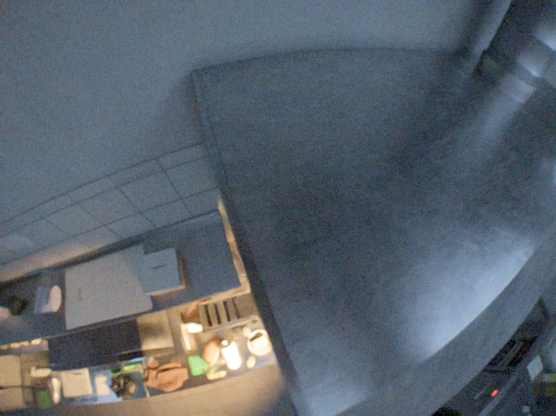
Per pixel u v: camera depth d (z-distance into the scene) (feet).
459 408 3.984
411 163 0.893
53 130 1.119
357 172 0.856
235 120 1.004
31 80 0.802
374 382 0.491
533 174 0.915
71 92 1.009
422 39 1.591
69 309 2.060
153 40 1.025
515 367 3.839
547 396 2.884
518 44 1.102
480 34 1.632
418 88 1.251
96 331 2.141
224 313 4.190
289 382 0.500
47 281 2.208
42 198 1.471
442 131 1.028
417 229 0.732
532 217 0.758
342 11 1.243
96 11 0.743
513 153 0.994
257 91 1.133
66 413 4.697
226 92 1.130
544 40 0.895
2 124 0.852
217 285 2.371
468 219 0.753
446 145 0.971
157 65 1.162
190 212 2.589
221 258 2.531
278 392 6.074
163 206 2.302
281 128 0.976
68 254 2.242
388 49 1.585
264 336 4.442
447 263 0.664
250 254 0.687
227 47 1.249
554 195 0.839
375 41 1.522
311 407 0.464
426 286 0.627
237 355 4.138
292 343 0.555
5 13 0.458
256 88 1.149
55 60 0.812
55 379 3.424
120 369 3.795
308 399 0.475
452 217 0.758
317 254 0.688
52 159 1.272
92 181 1.632
